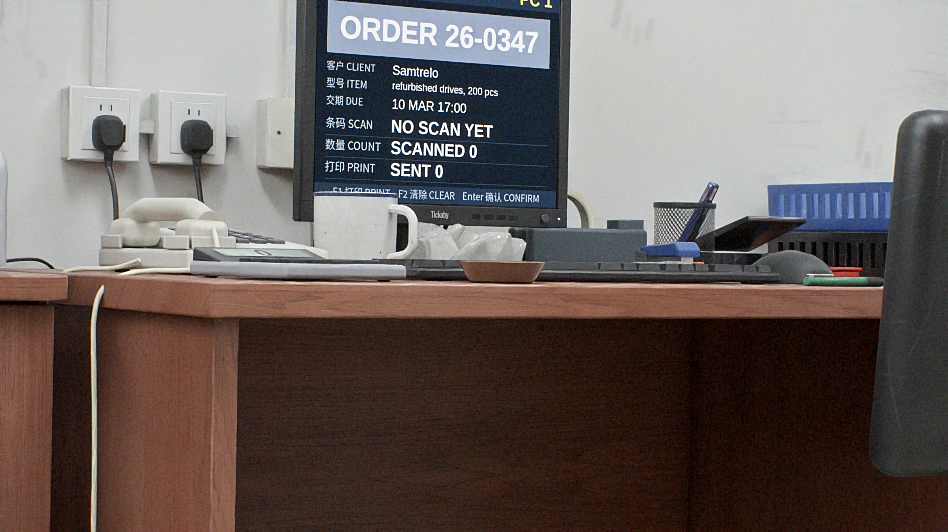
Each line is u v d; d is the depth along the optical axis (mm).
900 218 1840
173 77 2597
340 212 2299
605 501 2835
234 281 1874
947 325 1853
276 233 2668
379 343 2664
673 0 2962
